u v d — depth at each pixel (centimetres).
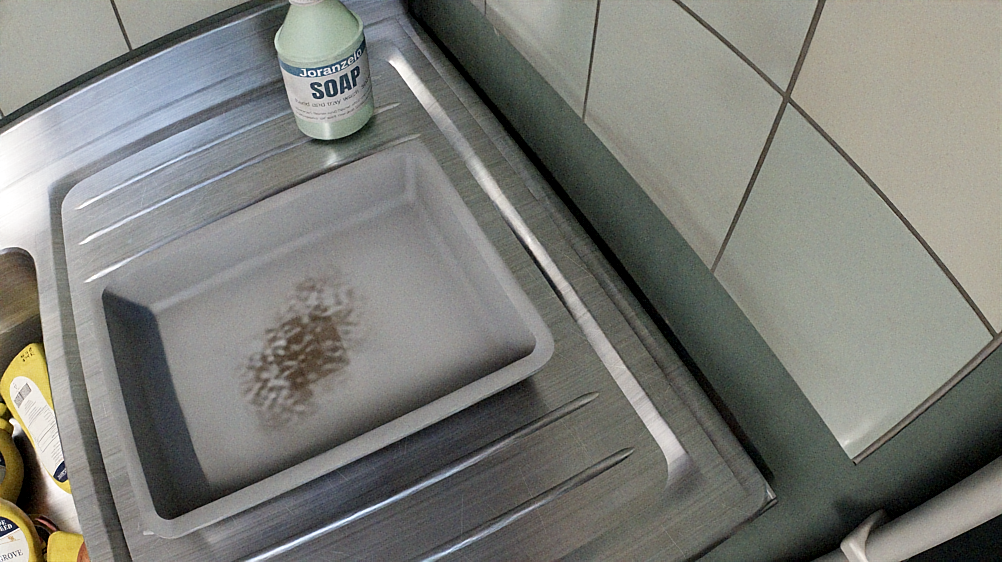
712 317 43.2
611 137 45.2
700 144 36.5
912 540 26.7
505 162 54.7
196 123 58.5
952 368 24.7
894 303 27.1
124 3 49.9
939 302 24.4
